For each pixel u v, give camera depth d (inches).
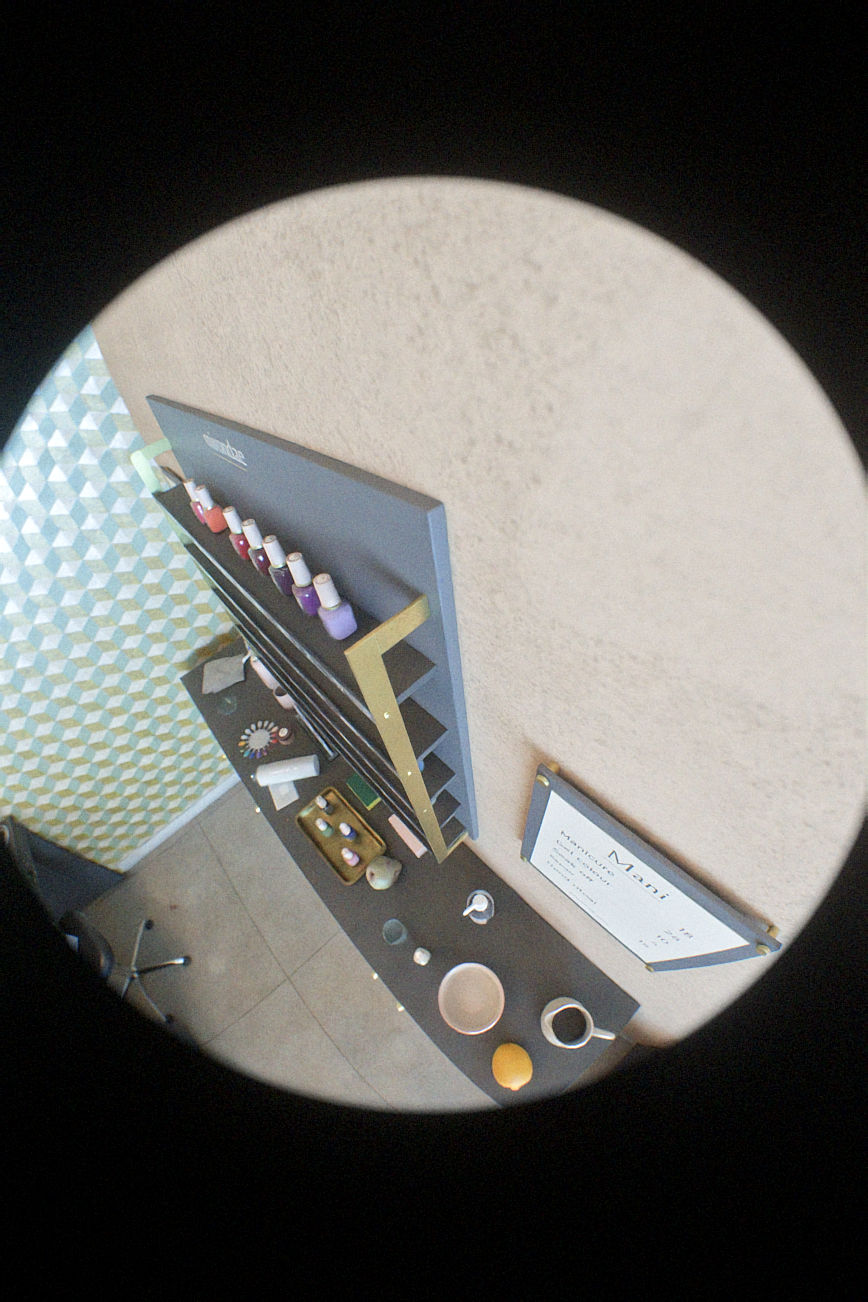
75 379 35.47
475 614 12.63
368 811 42.42
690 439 5.36
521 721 14.66
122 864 71.00
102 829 64.84
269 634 25.62
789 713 6.54
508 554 9.84
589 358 5.70
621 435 6.10
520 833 23.34
